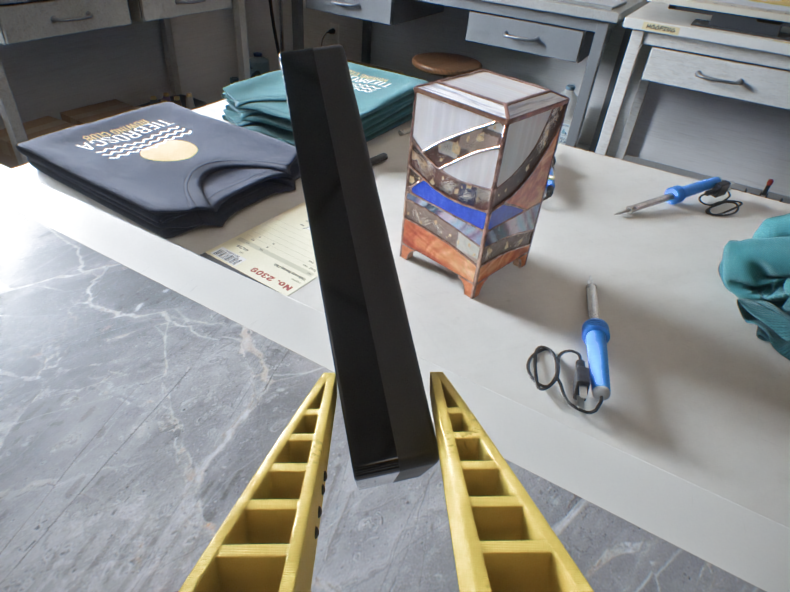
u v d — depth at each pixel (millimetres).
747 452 494
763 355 604
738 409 536
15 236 543
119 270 510
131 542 308
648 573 314
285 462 136
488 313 630
